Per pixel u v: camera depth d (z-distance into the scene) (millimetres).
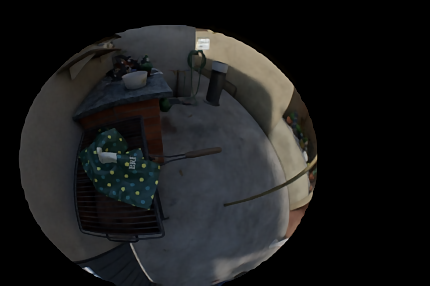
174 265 650
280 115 939
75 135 455
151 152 981
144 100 500
